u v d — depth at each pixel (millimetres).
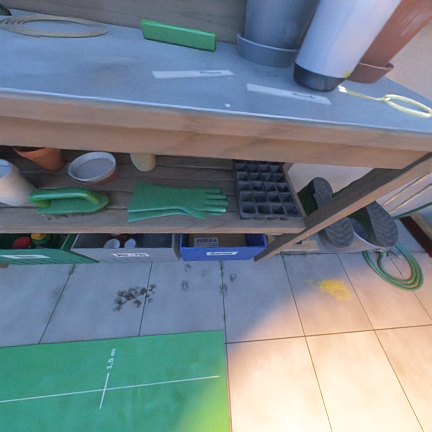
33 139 174
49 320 638
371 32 155
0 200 361
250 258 843
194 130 151
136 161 459
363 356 691
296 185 801
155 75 167
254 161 540
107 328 645
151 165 487
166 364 602
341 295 827
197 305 727
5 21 215
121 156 537
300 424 559
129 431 506
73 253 616
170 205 425
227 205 471
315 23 170
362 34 155
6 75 134
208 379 593
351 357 684
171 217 426
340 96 206
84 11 273
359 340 723
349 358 682
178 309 710
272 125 150
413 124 179
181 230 430
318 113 165
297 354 669
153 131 172
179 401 554
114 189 456
